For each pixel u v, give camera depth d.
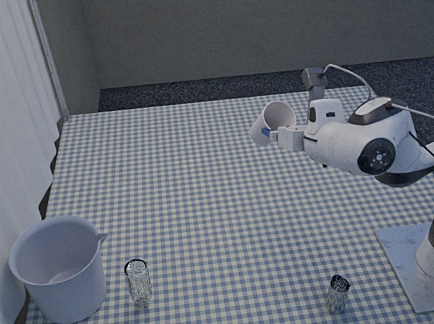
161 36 3.268
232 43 3.371
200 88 3.450
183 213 1.540
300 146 1.012
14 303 1.256
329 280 1.328
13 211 1.333
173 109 1.994
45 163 1.623
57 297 1.159
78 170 1.718
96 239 1.230
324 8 3.295
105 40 3.233
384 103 0.887
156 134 1.866
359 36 3.469
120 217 1.536
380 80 3.452
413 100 3.244
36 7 1.666
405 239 1.412
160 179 1.667
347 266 1.361
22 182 1.370
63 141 1.852
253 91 3.396
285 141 1.029
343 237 1.443
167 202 1.580
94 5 3.073
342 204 1.547
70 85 2.448
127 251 1.429
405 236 1.421
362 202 1.551
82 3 3.055
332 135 0.909
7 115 1.375
